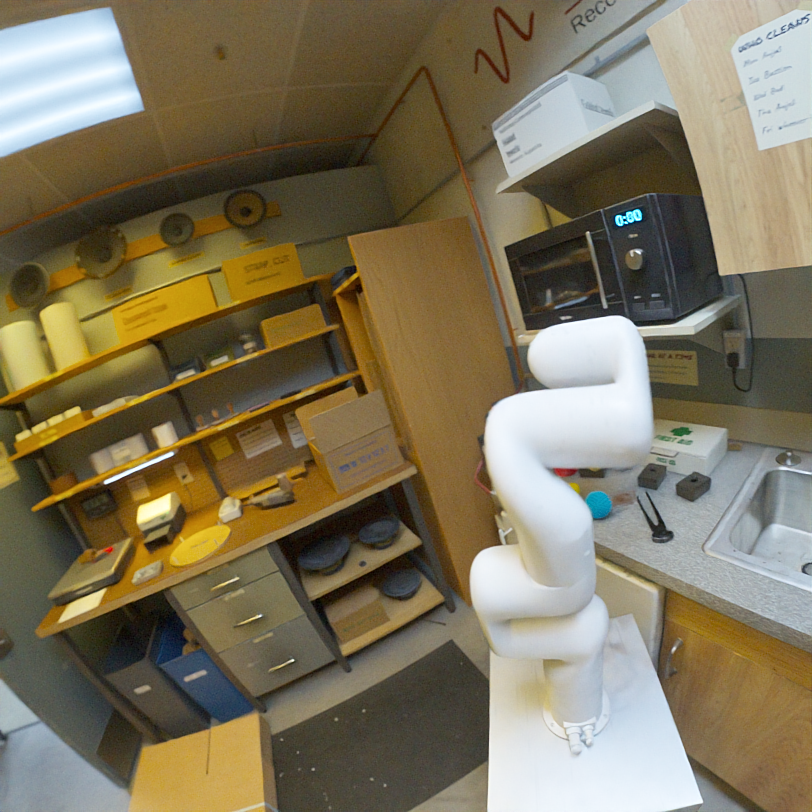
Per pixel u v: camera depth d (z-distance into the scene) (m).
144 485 1.606
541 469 0.358
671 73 0.441
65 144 0.956
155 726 1.173
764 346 0.713
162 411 1.660
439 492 1.591
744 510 0.616
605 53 0.710
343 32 1.049
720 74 0.376
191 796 0.856
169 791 0.868
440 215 1.734
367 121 1.841
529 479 0.340
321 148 2.005
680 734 0.663
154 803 0.813
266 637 1.320
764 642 0.428
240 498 1.630
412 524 2.083
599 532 0.762
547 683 0.462
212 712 1.267
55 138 0.886
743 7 0.288
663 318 0.638
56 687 0.917
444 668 1.422
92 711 1.021
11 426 1.259
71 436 1.442
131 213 1.764
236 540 1.287
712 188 0.492
